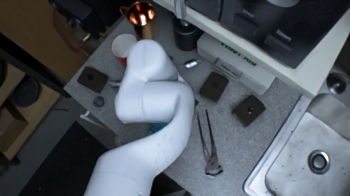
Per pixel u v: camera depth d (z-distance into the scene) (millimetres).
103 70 805
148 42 449
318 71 306
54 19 1079
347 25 321
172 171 701
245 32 296
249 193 663
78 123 1713
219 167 683
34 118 1605
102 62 814
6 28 975
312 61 310
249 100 704
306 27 220
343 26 321
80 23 878
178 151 376
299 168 829
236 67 695
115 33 841
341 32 319
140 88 433
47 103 1627
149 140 345
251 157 693
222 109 739
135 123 748
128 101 429
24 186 1615
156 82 443
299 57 265
